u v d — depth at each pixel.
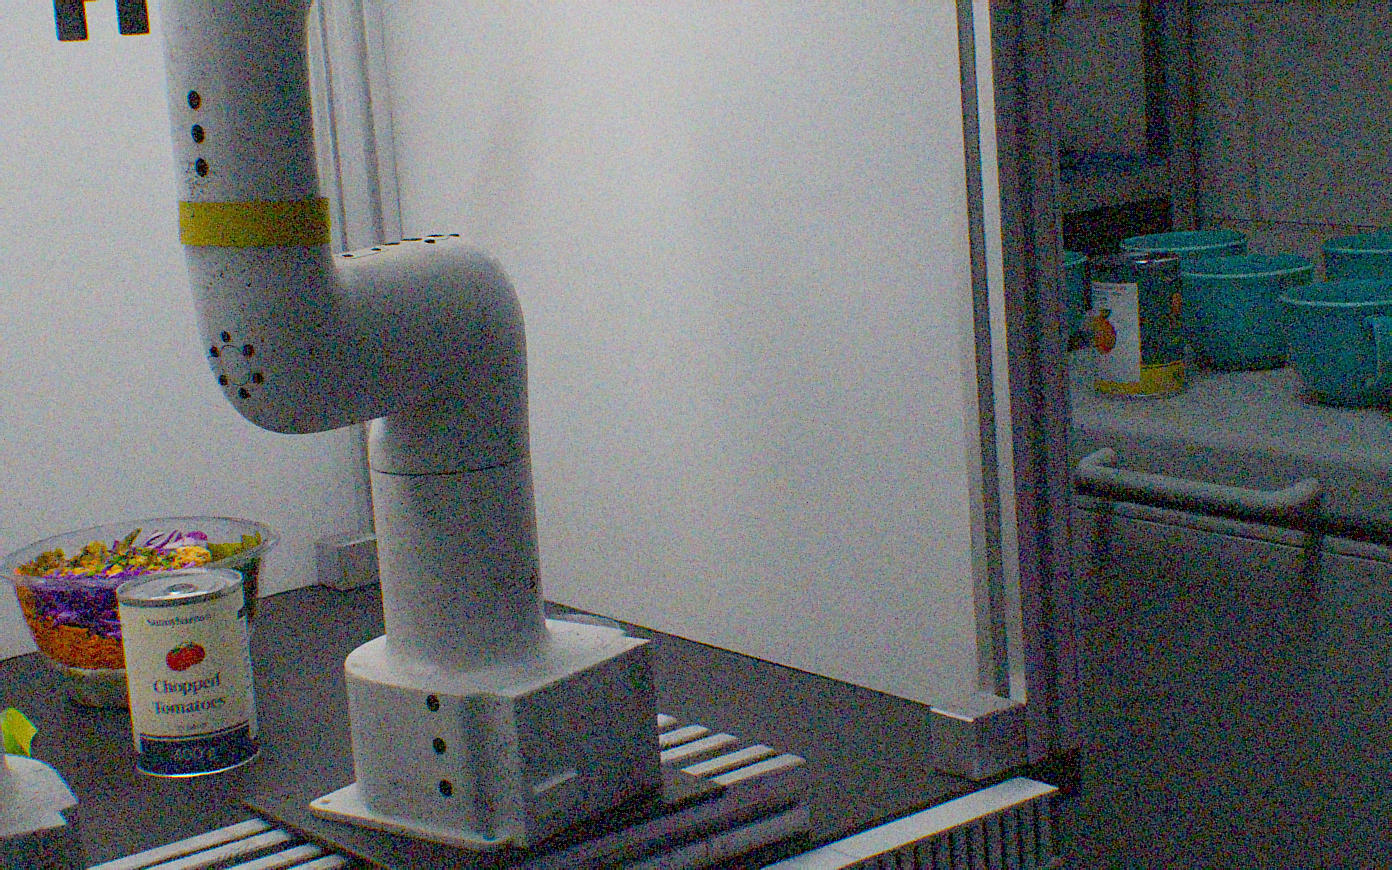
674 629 1.772
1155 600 2.056
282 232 1.160
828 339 1.594
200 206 1.174
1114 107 2.876
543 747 1.249
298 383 1.182
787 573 1.664
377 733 1.281
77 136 1.838
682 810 1.302
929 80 1.486
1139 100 2.846
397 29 1.921
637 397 1.760
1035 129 1.410
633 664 1.301
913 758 1.482
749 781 1.344
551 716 1.254
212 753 1.539
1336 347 2.001
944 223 1.496
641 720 1.309
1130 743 2.104
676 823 1.317
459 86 1.869
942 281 1.505
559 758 1.260
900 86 1.505
